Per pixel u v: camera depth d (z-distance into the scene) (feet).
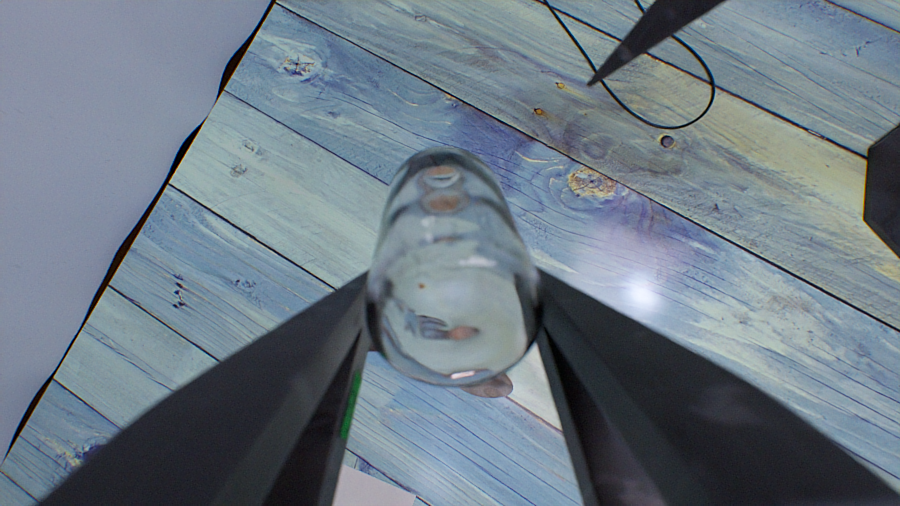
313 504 0.241
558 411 0.296
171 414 0.180
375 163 1.694
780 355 1.479
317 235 1.700
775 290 1.496
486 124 1.655
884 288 1.457
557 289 0.297
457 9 1.701
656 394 0.185
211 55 1.708
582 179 1.598
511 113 1.647
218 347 1.714
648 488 0.243
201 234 1.757
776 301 1.493
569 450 0.281
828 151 1.508
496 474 1.558
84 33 1.238
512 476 1.551
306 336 0.244
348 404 0.286
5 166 1.251
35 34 1.144
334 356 0.257
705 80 1.573
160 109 1.600
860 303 1.463
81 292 1.728
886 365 1.440
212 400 0.189
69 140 1.380
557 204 1.602
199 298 1.738
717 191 1.541
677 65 1.589
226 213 1.751
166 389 1.726
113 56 1.341
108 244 1.738
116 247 1.782
